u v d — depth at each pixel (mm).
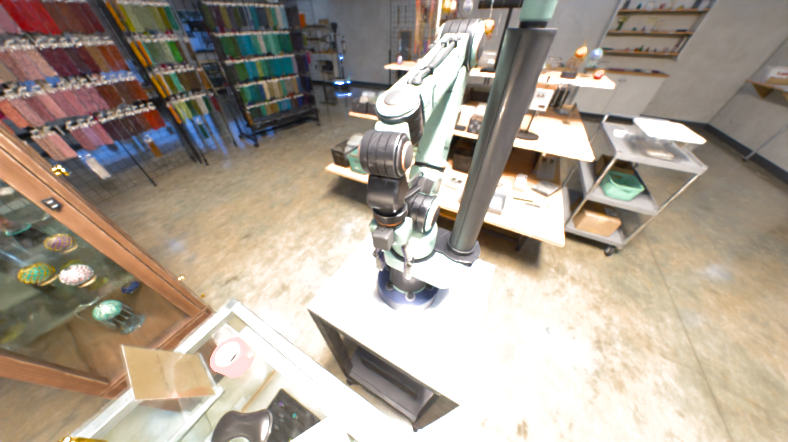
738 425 1005
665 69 3913
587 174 1856
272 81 3483
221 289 1591
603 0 3819
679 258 1763
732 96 3705
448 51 277
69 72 1882
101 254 1842
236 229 2068
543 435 999
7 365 534
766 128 3032
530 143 1435
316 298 603
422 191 326
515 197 1569
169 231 2053
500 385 1149
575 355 1248
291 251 1862
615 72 3998
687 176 2748
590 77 1544
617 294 1531
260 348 464
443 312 570
